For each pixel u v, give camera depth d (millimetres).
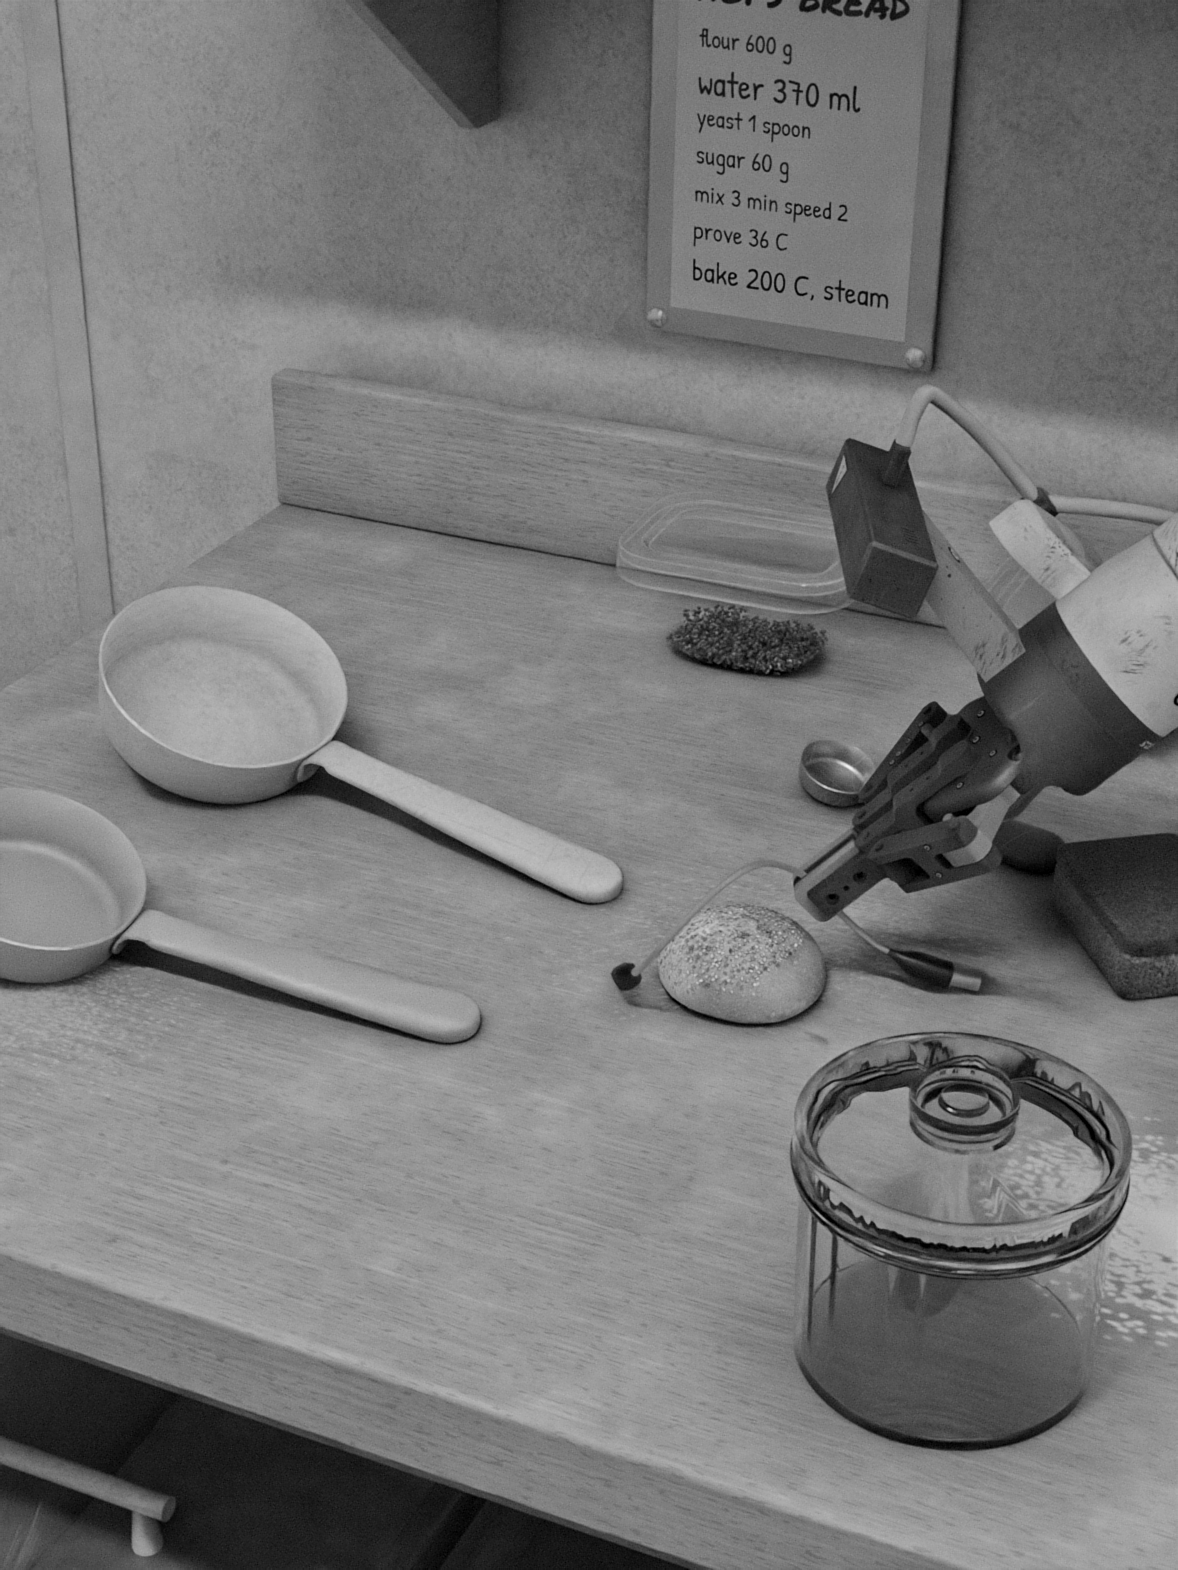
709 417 1582
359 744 1387
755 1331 964
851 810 1323
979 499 1474
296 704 1385
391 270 1633
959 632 1075
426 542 1635
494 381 1636
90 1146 1065
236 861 1274
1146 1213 1027
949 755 1101
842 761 1350
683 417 1590
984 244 1458
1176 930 1159
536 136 1548
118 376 1763
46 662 1476
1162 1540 870
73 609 1875
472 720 1413
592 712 1422
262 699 1381
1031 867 1261
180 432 1762
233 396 1729
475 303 1617
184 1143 1067
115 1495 1178
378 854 1281
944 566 1060
